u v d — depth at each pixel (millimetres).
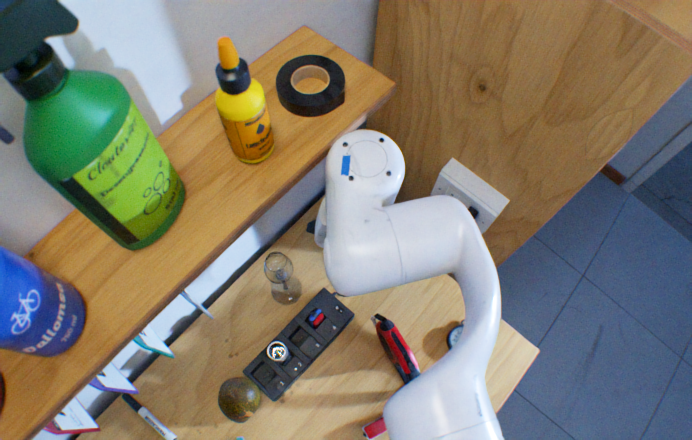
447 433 281
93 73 266
